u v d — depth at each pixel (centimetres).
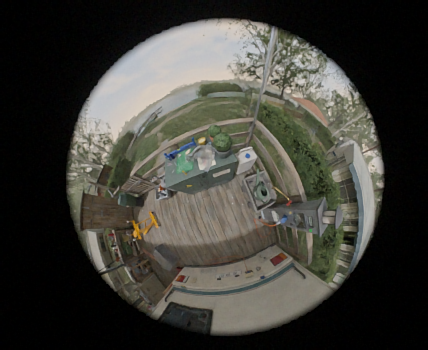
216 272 63.6
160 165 92.4
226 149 62.1
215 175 94.4
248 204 129.3
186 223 121.4
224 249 102.8
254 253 94.8
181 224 120.2
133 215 113.2
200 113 338.7
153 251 81.0
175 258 85.4
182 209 130.7
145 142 310.3
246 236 111.2
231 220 123.6
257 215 123.9
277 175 82.6
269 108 160.1
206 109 348.4
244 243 105.9
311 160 109.2
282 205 75.3
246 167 128.7
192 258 91.2
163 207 130.7
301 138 110.1
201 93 557.4
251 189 110.6
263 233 110.1
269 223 116.1
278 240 95.1
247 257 91.8
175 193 141.5
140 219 112.7
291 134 129.6
